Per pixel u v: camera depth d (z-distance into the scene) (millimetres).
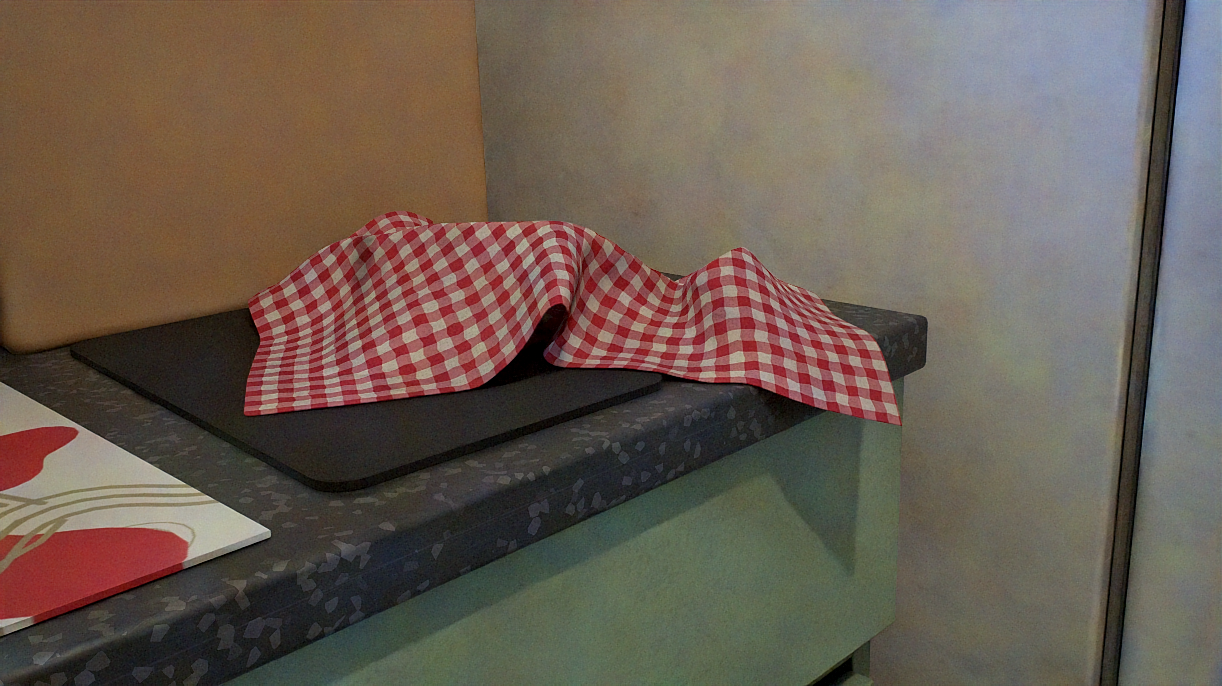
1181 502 565
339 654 375
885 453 619
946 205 618
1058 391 596
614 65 768
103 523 369
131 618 314
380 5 688
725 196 725
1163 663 590
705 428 479
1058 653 629
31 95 565
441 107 730
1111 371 574
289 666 362
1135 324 571
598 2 765
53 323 591
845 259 671
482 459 422
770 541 551
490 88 863
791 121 677
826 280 684
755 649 558
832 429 575
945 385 642
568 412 459
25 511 380
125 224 607
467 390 490
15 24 555
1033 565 628
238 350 564
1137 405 581
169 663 318
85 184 590
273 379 509
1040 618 632
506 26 835
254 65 641
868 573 628
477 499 392
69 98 577
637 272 571
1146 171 552
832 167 664
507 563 424
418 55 712
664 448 461
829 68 651
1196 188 529
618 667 482
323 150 679
